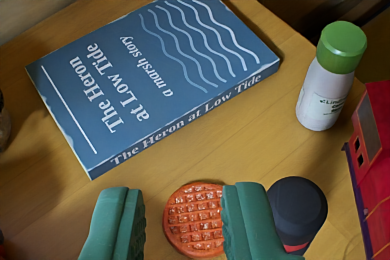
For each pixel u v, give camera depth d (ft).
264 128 1.266
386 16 2.524
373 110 0.929
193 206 1.130
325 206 0.586
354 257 1.074
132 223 0.351
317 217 0.574
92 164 1.157
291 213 0.577
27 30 1.485
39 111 1.315
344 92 1.107
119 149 1.178
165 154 1.233
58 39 1.456
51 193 1.183
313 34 3.248
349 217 1.127
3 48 1.445
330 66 1.033
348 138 1.243
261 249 0.308
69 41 1.450
